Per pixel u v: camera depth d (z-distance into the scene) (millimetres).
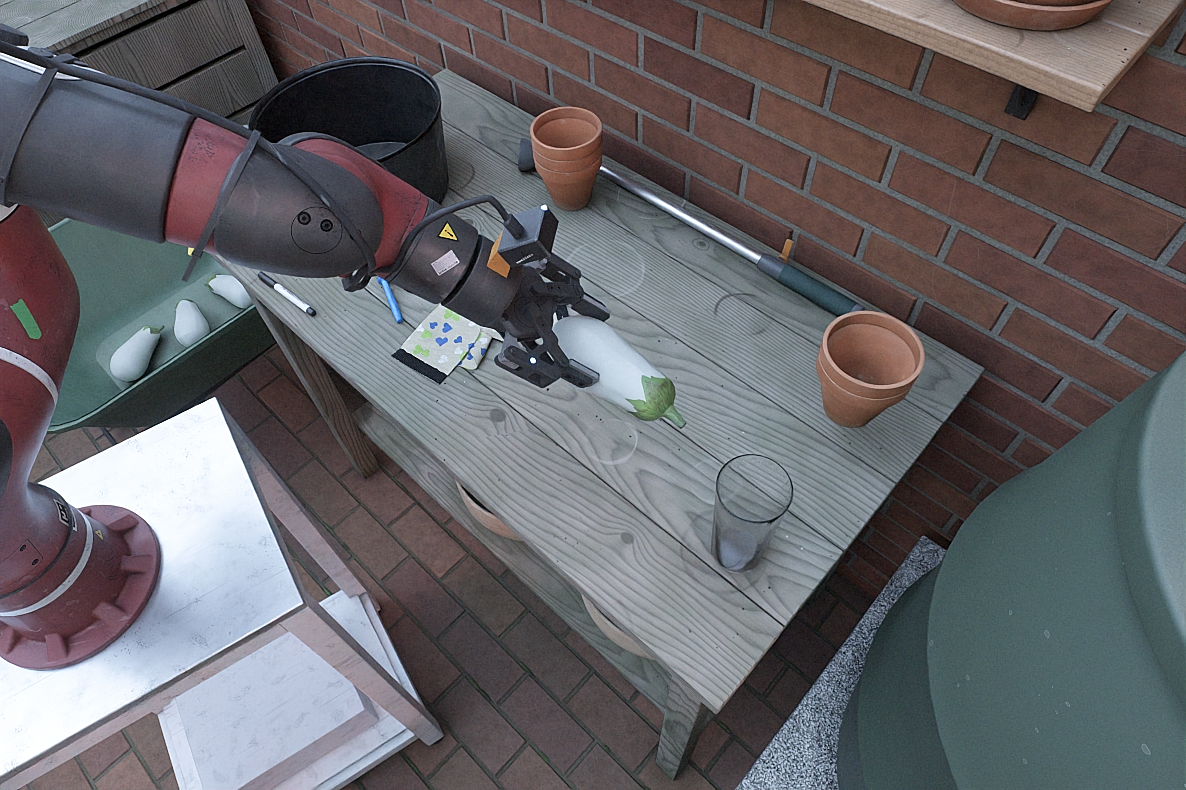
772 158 1080
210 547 923
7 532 694
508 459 958
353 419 1764
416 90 1245
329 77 1244
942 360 1022
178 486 975
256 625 863
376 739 1429
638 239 1182
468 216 1230
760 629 820
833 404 853
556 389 1019
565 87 1311
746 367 1028
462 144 1343
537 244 609
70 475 991
